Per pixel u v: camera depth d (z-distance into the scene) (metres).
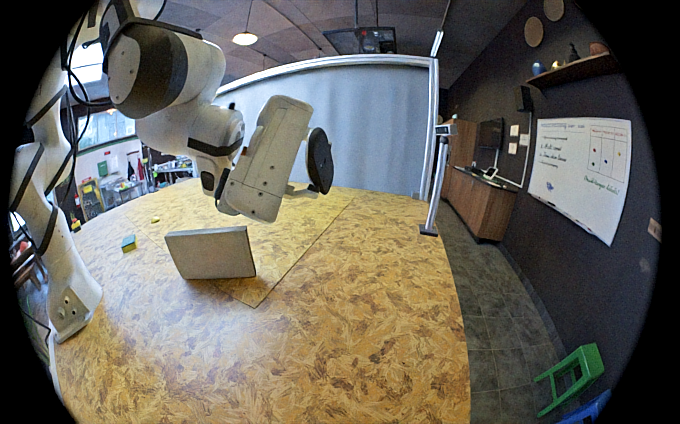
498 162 2.257
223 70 0.175
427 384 0.157
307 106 0.256
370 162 0.924
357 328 0.251
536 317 0.920
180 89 0.116
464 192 2.857
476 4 0.791
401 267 0.388
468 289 1.453
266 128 0.230
